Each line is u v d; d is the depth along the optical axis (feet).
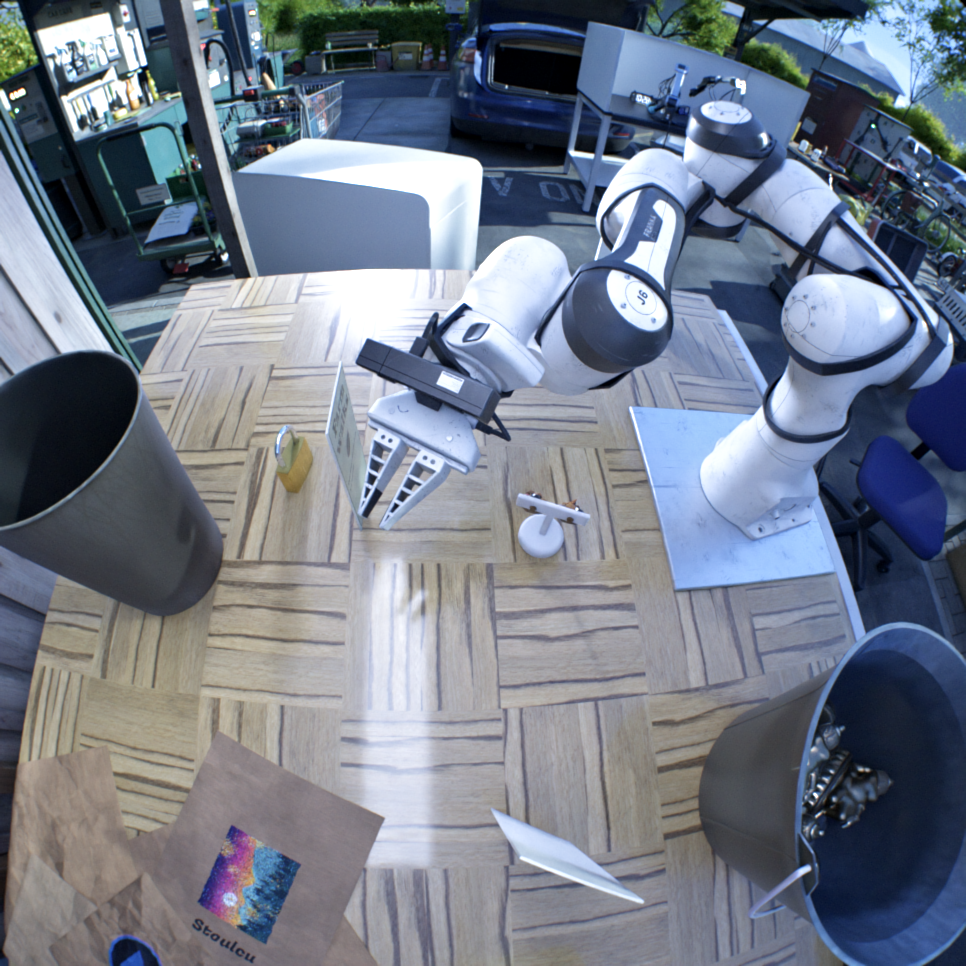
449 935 1.103
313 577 1.776
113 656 1.481
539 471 2.130
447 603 1.769
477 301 1.314
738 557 1.924
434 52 21.930
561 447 2.214
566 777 1.441
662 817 1.359
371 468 1.326
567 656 1.687
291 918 1.069
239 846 1.185
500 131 10.371
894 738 1.163
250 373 2.343
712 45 36.405
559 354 1.335
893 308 1.011
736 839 1.046
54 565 0.992
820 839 1.227
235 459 2.040
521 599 1.800
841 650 1.723
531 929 1.127
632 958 1.055
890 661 1.117
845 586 1.917
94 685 1.400
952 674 0.965
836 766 1.202
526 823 1.345
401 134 12.331
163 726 1.376
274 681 1.539
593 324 1.129
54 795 1.115
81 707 1.340
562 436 2.250
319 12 18.993
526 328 1.375
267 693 1.511
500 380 1.322
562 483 2.104
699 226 1.806
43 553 0.911
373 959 1.022
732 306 8.043
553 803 1.388
